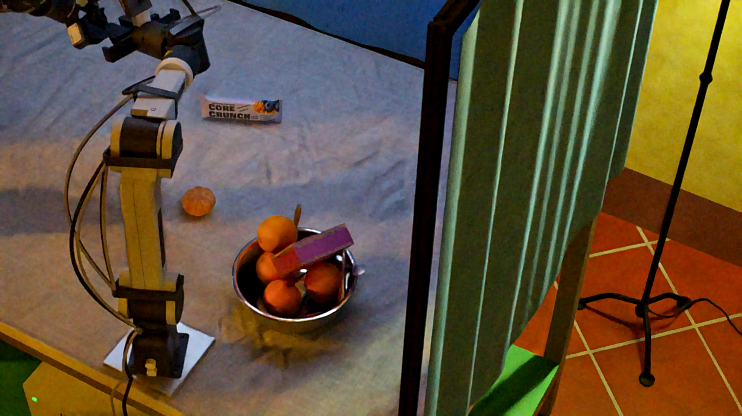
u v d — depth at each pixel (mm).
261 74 2566
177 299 1946
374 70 2586
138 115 1826
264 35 2655
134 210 1822
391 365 2067
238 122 2464
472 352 1783
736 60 3028
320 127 2461
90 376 2061
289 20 3052
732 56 3026
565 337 2835
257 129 2451
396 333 2114
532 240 1921
